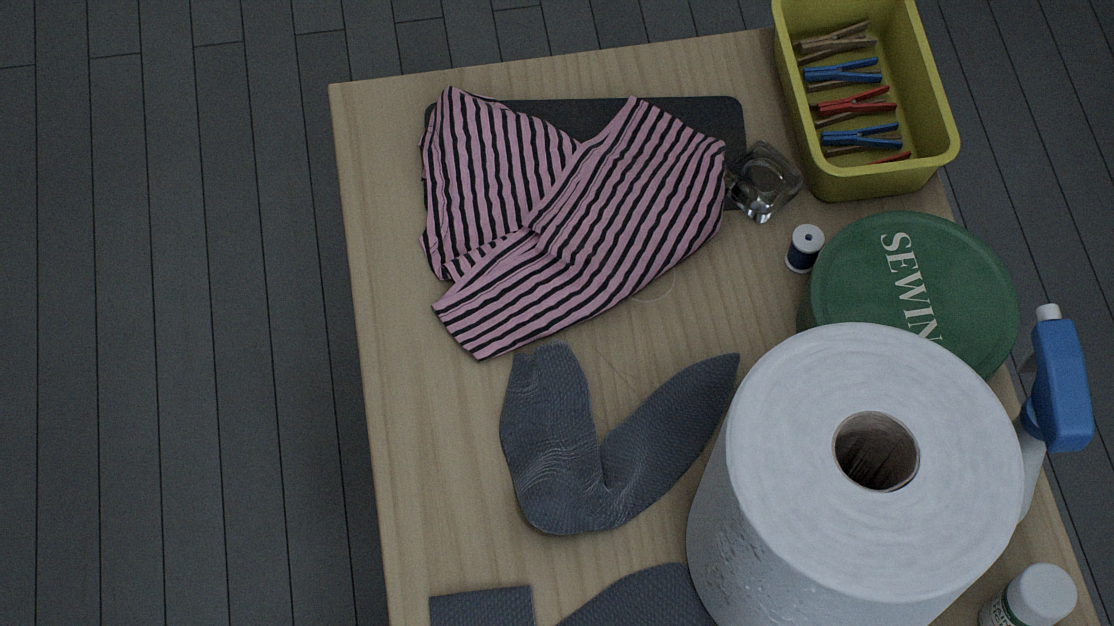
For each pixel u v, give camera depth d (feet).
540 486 3.524
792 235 3.852
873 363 3.048
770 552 2.867
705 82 4.256
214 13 7.623
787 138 4.165
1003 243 7.033
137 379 6.620
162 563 6.214
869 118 4.191
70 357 6.667
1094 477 6.468
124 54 7.486
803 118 3.922
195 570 6.201
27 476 6.393
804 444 2.948
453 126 4.035
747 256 3.977
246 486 6.383
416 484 3.647
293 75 7.444
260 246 6.962
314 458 6.449
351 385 6.621
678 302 3.906
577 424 3.707
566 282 3.872
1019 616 3.250
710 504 3.153
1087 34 7.641
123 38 7.534
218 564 6.215
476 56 7.522
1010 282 3.686
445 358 3.815
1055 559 3.583
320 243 6.975
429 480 3.652
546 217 3.951
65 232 6.980
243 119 7.310
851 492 2.899
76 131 7.256
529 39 7.580
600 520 3.544
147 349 6.692
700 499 3.311
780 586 2.956
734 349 3.841
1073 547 6.313
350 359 6.683
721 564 3.187
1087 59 7.564
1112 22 7.679
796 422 2.970
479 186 4.016
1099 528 6.356
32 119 7.285
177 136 7.254
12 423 6.510
